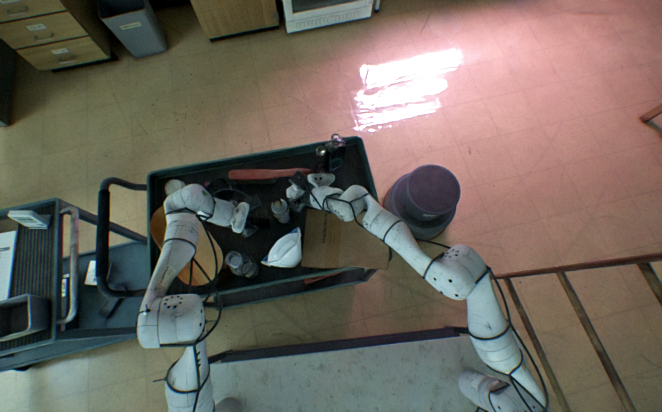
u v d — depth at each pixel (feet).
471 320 2.476
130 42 7.457
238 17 7.256
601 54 7.763
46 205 3.808
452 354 3.632
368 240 3.604
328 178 3.261
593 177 6.732
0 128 7.312
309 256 3.596
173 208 2.554
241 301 5.435
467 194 6.646
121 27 7.054
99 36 7.232
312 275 3.419
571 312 5.878
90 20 7.006
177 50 7.976
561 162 6.853
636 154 6.890
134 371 5.658
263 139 7.129
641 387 5.475
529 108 7.298
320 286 5.497
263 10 7.243
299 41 8.017
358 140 3.988
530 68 7.657
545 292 5.997
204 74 7.727
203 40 8.068
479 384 3.106
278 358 3.643
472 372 3.429
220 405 3.181
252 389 3.546
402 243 2.446
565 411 4.585
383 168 6.862
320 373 3.588
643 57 7.717
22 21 6.255
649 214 6.457
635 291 5.982
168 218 2.437
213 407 2.411
